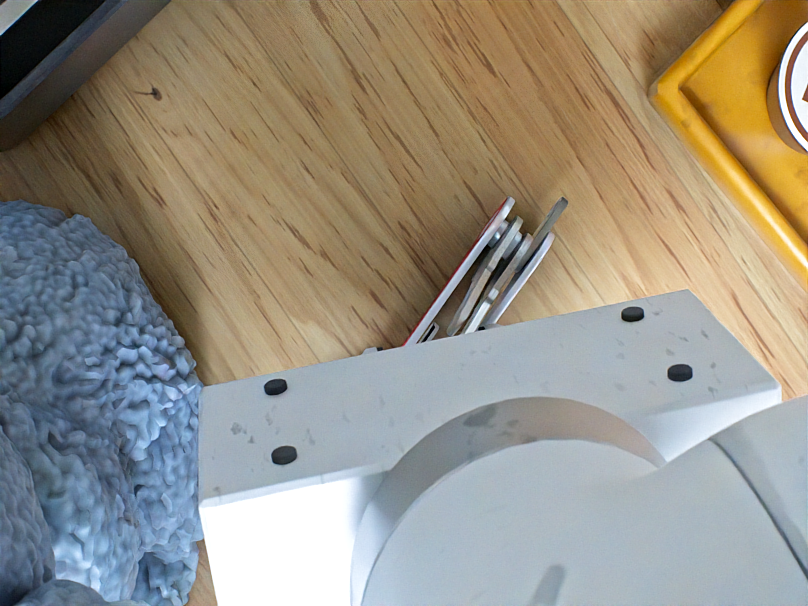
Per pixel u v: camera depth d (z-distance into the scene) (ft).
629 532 0.728
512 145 1.434
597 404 1.026
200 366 1.421
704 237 1.445
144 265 1.417
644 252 1.442
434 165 1.430
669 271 1.444
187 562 1.392
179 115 1.416
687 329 1.123
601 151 1.438
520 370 1.100
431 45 1.428
